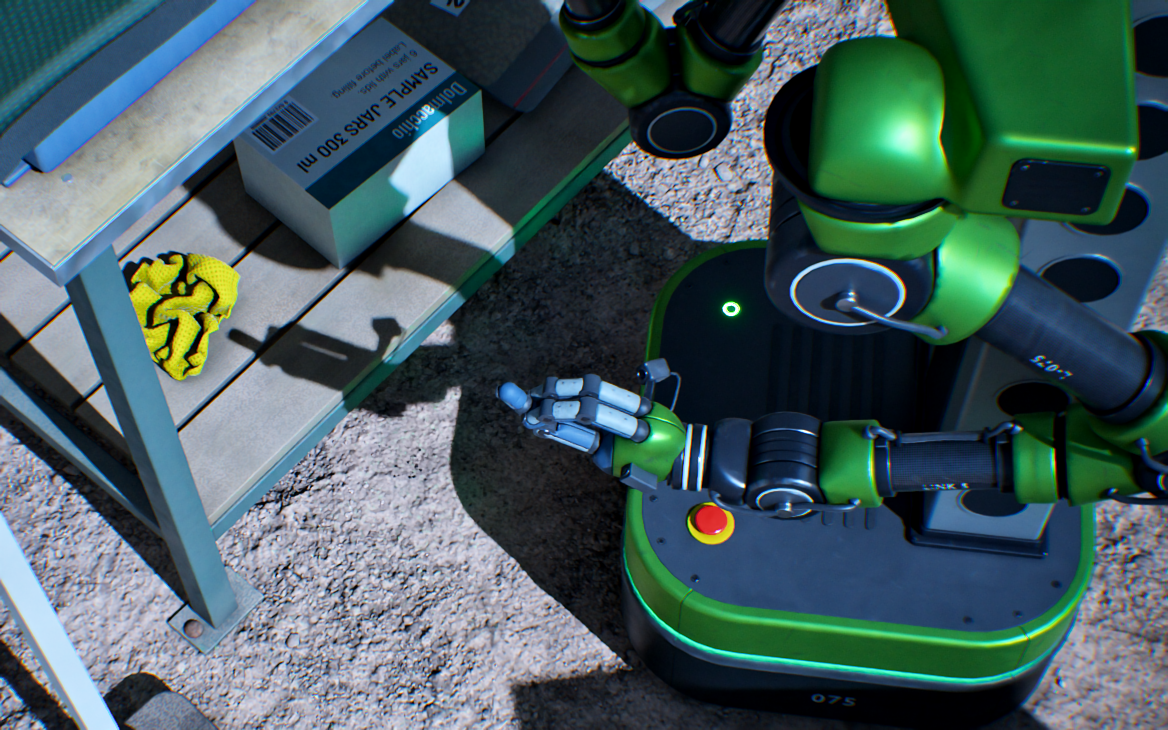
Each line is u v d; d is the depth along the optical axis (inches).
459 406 92.66
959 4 48.37
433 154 86.71
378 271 86.95
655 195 98.36
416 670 85.67
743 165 98.98
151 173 60.89
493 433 91.74
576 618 86.43
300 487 90.96
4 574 58.46
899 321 52.58
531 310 95.24
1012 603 74.14
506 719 84.16
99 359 68.84
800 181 49.64
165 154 61.25
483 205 88.46
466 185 89.14
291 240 88.20
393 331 85.20
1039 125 46.18
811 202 49.19
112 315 66.05
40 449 93.10
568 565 87.83
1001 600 74.24
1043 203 47.67
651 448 64.12
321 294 86.84
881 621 74.17
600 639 85.81
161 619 87.88
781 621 74.56
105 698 86.03
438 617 86.94
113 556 89.76
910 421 78.66
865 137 47.74
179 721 82.56
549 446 91.15
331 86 86.88
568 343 94.08
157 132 61.75
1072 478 60.45
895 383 79.65
